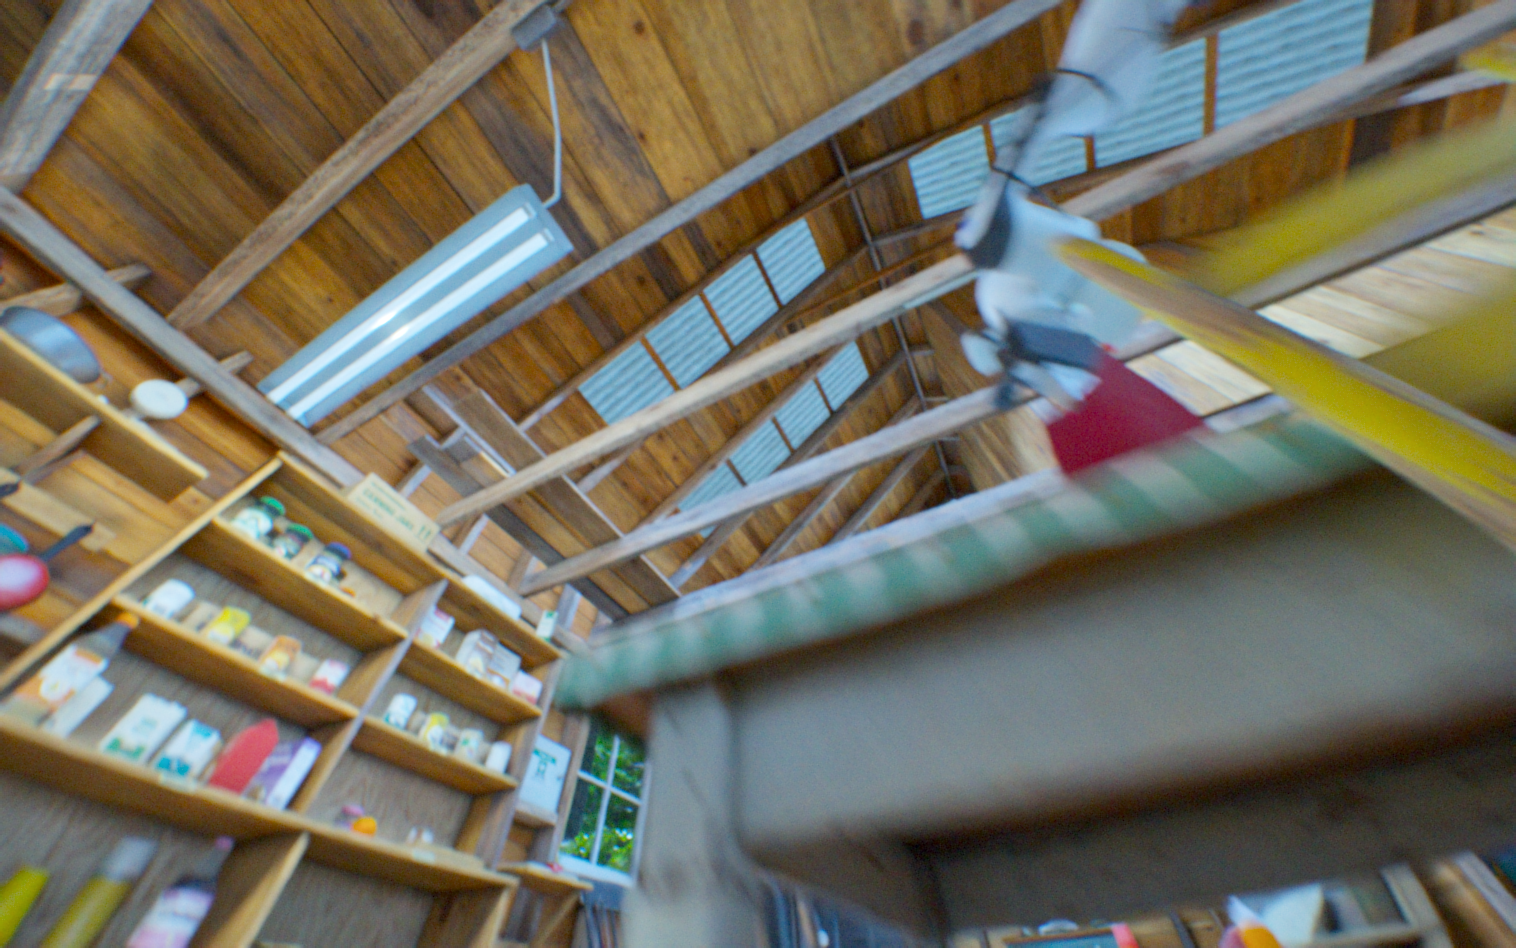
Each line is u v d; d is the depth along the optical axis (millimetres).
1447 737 549
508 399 2938
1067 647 296
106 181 1435
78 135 1353
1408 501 259
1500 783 532
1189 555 299
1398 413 186
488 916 1527
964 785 270
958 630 339
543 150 1429
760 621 352
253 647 1390
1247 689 238
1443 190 239
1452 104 2007
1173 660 264
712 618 378
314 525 1751
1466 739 559
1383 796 580
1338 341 1935
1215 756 236
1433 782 564
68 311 1461
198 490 1642
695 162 1456
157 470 1352
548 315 2948
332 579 1702
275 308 1715
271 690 1373
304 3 1198
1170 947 2796
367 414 1826
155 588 1345
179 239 1555
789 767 325
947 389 4766
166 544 1225
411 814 1723
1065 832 718
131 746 1016
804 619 335
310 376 1493
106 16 1123
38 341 1165
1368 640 227
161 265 1605
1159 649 271
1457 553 231
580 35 1262
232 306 1705
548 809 2273
